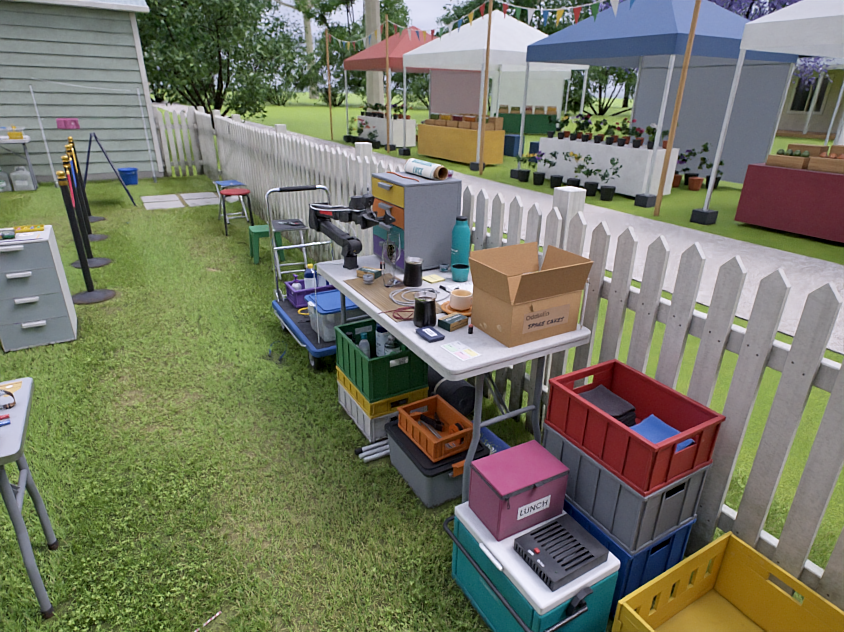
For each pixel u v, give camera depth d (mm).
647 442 1369
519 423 2532
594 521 1603
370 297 2090
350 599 1656
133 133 8374
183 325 3527
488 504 1511
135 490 2086
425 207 2293
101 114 8081
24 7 7253
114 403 2660
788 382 1395
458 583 1703
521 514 1506
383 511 1978
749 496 1551
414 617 1606
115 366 3006
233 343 3304
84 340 3300
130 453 2285
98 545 1831
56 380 2848
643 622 1297
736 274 1459
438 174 2362
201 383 2854
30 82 7552
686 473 1491
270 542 1870
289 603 1641
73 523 1903
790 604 1446
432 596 1674
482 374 1720
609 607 1515
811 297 1311
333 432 2436
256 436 2432
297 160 4593
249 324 3514
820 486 1377
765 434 1475
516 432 2466
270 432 2462
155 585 1703
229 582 1705
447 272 2407
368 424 2381
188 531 1897
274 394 2727
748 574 1536
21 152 7764
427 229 2338
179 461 2261
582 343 1832
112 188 8028
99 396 2717
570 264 1838
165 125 8563
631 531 1488
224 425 2506
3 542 1853
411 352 2313
